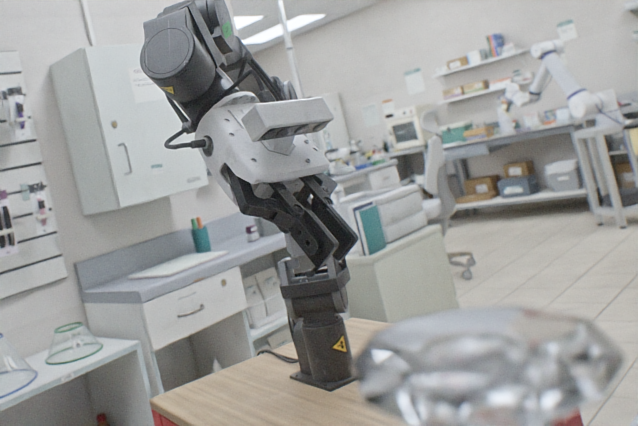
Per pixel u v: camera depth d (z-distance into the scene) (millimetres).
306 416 822
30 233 2091
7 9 2207
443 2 7208
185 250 2487
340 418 793
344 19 8203
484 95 7019
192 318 2024
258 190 570
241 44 757
